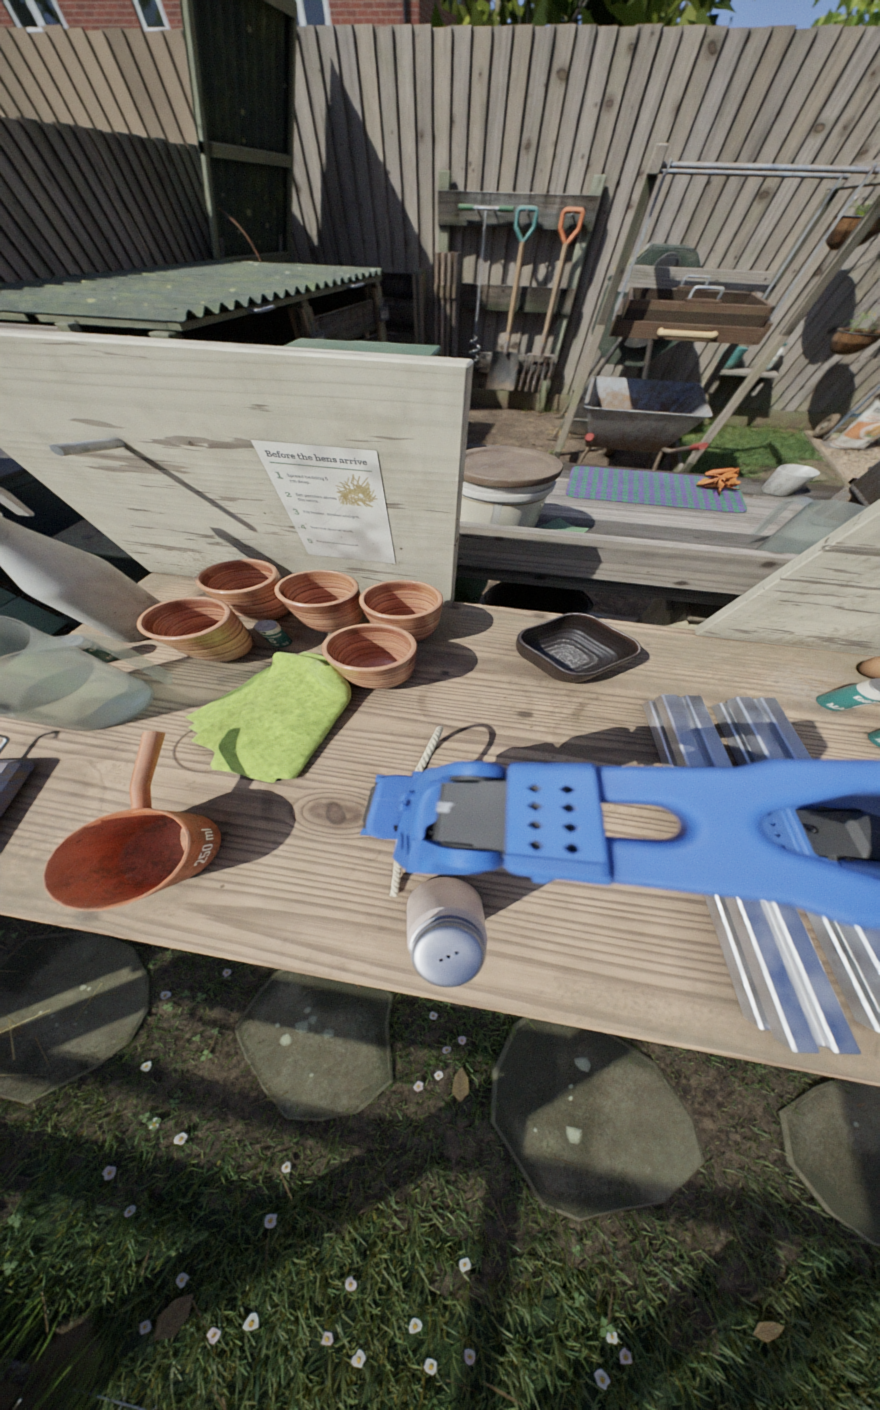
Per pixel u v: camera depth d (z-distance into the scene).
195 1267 0.626
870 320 2.457
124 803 0.325
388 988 0.253
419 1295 0.612
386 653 0.414
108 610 0.387
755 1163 0.701
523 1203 0.663
